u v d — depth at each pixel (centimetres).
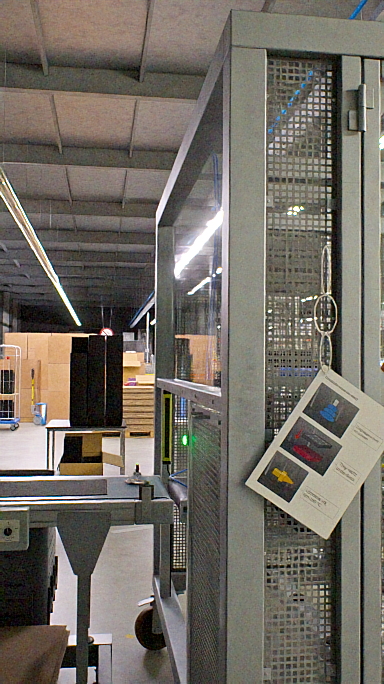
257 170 140.4
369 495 141.8
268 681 284.5
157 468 317.9
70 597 384.5
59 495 235.3
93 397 651.0
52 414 1424.2
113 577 421.2
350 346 142.3
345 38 144.1
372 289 143.4
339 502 139.0
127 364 1805.7
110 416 652.6
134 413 1215.8
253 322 139.3
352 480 139.6
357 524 141.3
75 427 644.0
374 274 143.5
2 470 342.4
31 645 257.5
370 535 141.6
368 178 144.0
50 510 225.0
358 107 143.0
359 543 141.2
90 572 224.6
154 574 316.2
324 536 138.4
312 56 145.1
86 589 225.0
